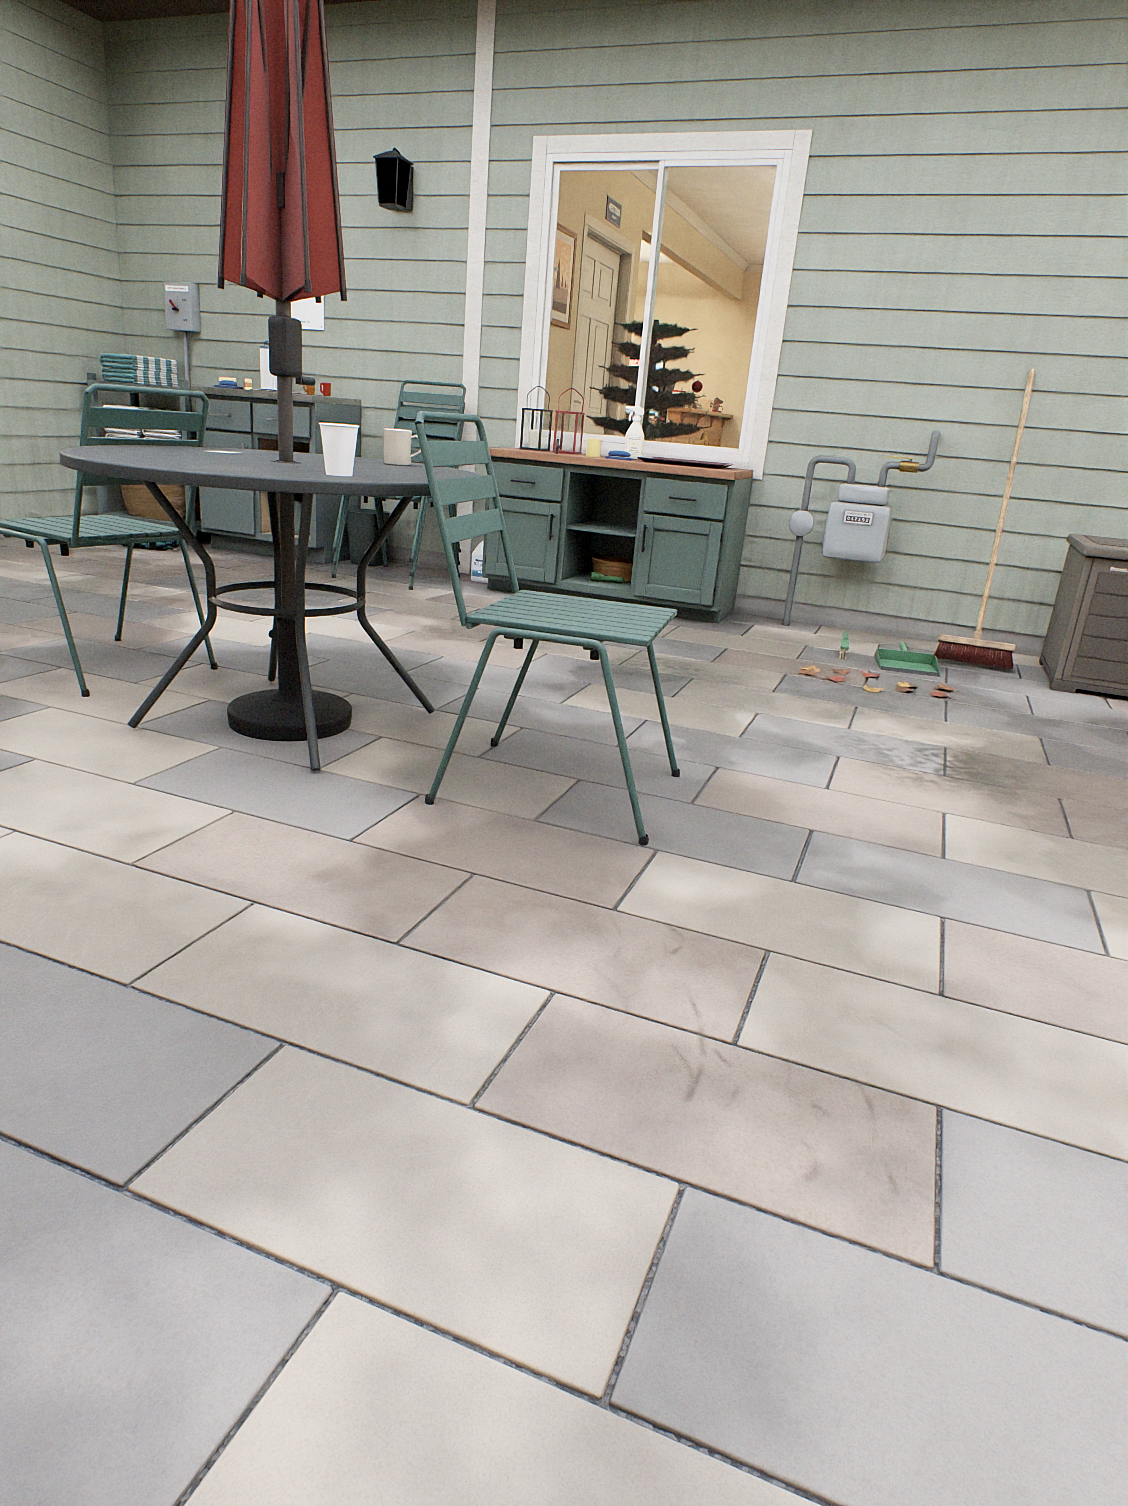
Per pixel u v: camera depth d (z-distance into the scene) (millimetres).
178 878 1802
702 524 4386
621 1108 1289
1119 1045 1520
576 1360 939
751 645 4174
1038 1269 1088
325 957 1581
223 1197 1094
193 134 5274
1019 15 3789
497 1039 1410
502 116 4632
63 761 2297
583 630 2042
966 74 3911
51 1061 1289
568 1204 1124
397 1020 1434
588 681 3383
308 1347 930
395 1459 837
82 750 2375
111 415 2584
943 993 1631
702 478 4347
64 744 2404
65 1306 950
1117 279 3919
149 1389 879
